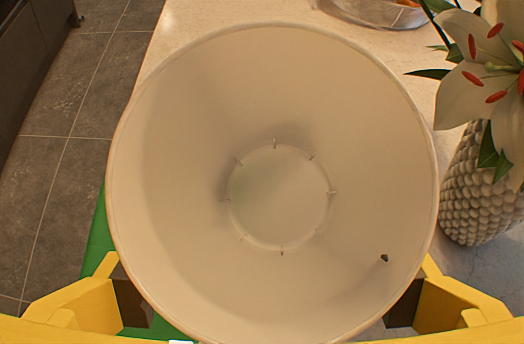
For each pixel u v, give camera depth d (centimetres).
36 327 6.6
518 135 20.9
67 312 8.2
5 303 126.6
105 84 193.5
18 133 173.0
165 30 74.3
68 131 175.7
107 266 10.5
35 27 169.7
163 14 77.5
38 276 134.8
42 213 150.6
